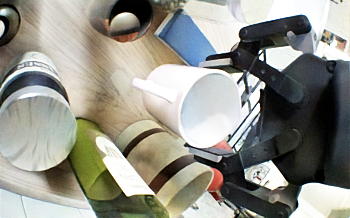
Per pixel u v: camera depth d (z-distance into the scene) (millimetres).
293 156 98
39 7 157
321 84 86
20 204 160
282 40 118
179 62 367
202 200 733
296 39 105
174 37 292
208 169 300
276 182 1093
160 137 340
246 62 130
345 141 56
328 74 83
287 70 105
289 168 99
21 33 158
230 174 139
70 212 237
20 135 108
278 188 109
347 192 1580
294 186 99
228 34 421
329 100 82
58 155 141
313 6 1356
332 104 65
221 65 150
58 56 210
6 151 102
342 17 2281
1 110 94
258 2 144
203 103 214
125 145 338
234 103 175
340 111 59
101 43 245
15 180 170
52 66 170
